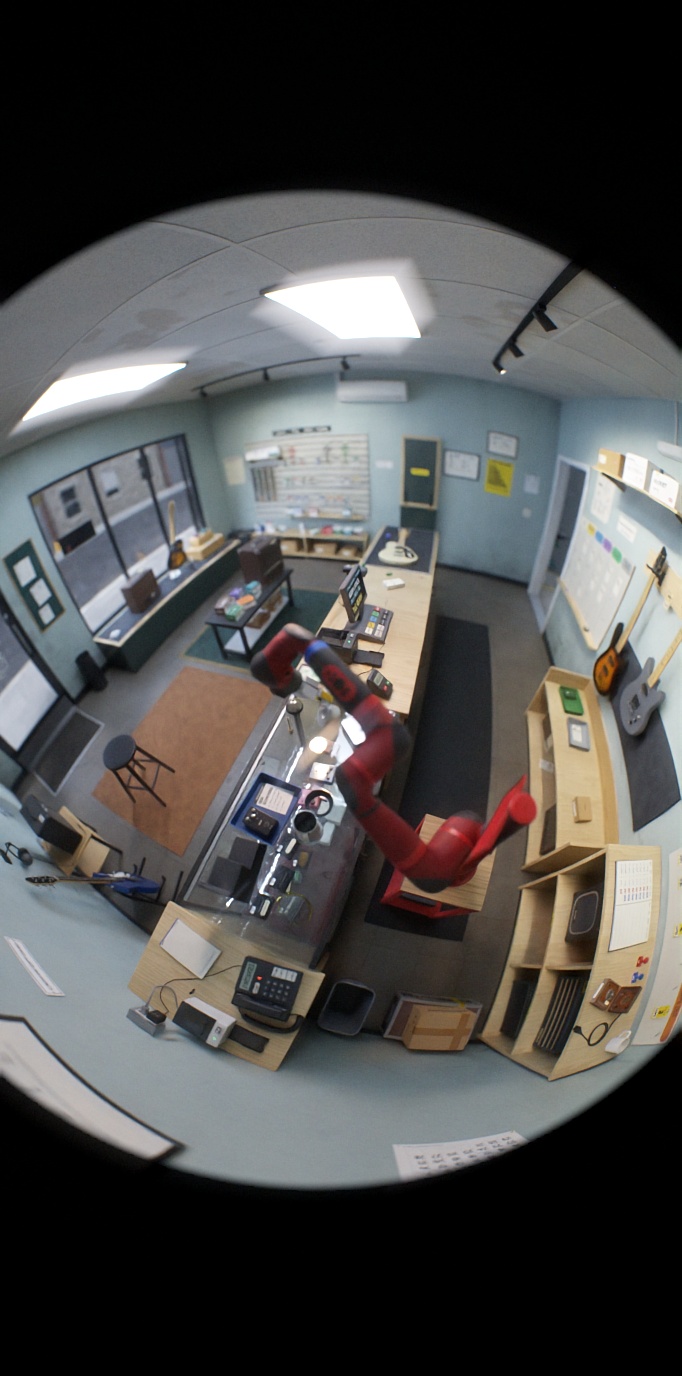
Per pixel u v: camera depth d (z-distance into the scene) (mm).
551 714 1857
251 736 2546
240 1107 211
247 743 2502
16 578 1892
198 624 3747
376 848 1857
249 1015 614
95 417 1870
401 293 502
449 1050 718
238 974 723
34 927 567
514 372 1396
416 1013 904
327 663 828
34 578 2096
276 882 1159
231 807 1176
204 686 2983
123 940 1064
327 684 837
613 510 1389
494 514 3331
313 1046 715
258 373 2291
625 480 893
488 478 3009
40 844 1490
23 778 2288
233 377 2206
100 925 1055
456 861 748
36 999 237
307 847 1756
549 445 2271
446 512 3611
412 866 727
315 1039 794
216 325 807
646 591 1040
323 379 2701
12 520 1623
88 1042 219
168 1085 210
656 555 945
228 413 3367
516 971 1061
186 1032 528
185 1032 525
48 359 374
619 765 1282
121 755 1834
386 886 1675
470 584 3934
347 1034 843
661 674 983
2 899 538
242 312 708
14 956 326
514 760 2145
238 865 818
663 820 732
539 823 1701
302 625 3499
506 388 1980
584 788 1444
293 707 1433
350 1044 793
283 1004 635
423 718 2515
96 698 3027
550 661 2781
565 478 2380
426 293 477
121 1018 418
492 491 3112
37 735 2506
